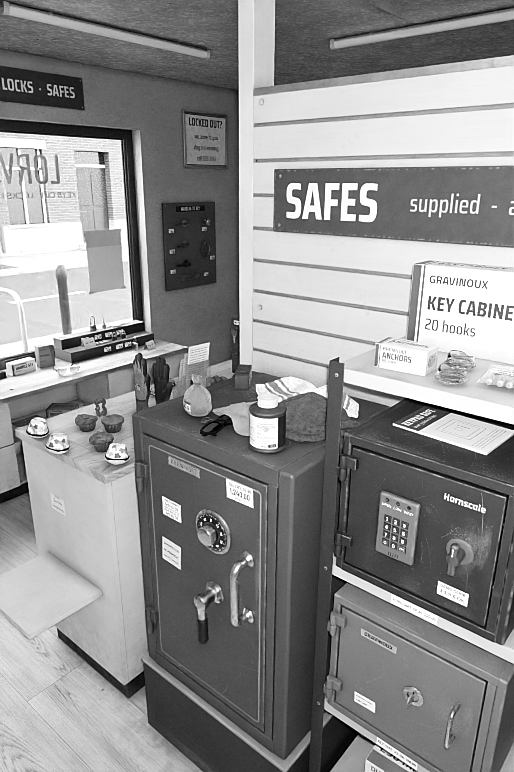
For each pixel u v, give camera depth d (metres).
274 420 1.331
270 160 1.749
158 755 1.881
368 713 1.390
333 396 1.222
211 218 4.568
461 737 1.226
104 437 1.891
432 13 2.445
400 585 1.230
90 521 1.895
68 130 3.613
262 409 1.340
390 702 1.334
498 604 1.091
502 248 1.371
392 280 1.576
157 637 1.811
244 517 1.394
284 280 1.815
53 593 1.951
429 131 1.413
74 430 2.074
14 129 3.360
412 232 1.494
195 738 1.792
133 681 2.086
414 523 1.151
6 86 3.188
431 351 1.148
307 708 1.578
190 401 1.548
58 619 1.847
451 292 1.266
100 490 1.801
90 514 1.883
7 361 3.642
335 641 1.402
